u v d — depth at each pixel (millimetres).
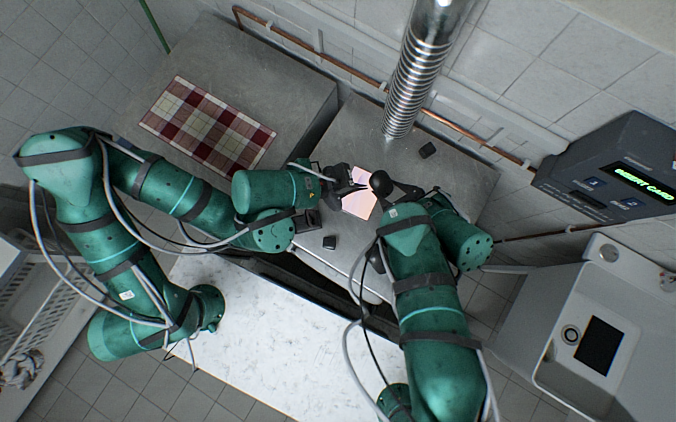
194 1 1281
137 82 1863
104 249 592
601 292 1275
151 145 1083
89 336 670
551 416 1802
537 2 583
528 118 850
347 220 1032
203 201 686
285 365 1052
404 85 776
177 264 1114
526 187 1155
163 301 649
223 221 723
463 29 718
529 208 1280
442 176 1056
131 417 1816
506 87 797
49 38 1364
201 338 1070
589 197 827
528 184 1130
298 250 1316
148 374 1857
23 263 1649
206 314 975
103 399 1835
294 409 1028
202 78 1127
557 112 779
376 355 1056
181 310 704
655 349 1270
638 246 1097
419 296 484
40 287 1730
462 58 792
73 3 1374
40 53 1364
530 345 1138
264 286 1099
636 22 533
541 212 1256
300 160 746
